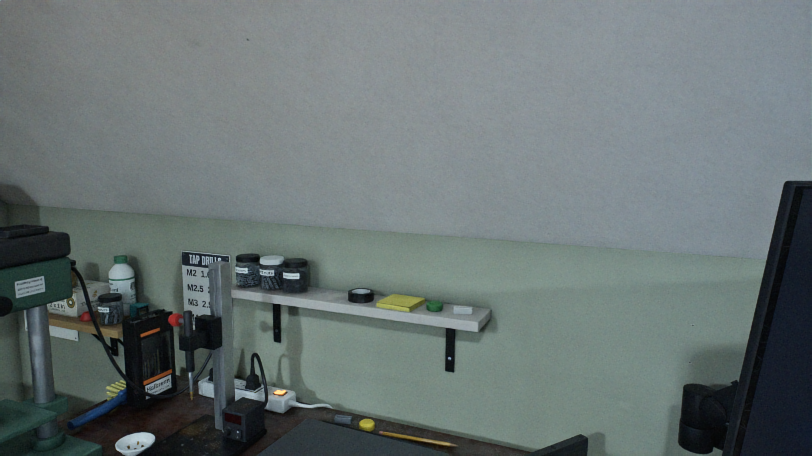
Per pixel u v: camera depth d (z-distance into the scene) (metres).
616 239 1.027
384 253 1.239
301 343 1.360
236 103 1.027
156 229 1.498
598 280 1.068
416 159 1.008
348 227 1.263
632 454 1.085
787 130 0.745
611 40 0.714
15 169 1.518
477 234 1.141
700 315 1.006
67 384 1.727
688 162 0.836
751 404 0.472
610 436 1.097
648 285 1.034
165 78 1.028
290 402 1.258
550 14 0.709
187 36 0.926
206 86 1.013
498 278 1.145
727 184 0.848
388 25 0.793
